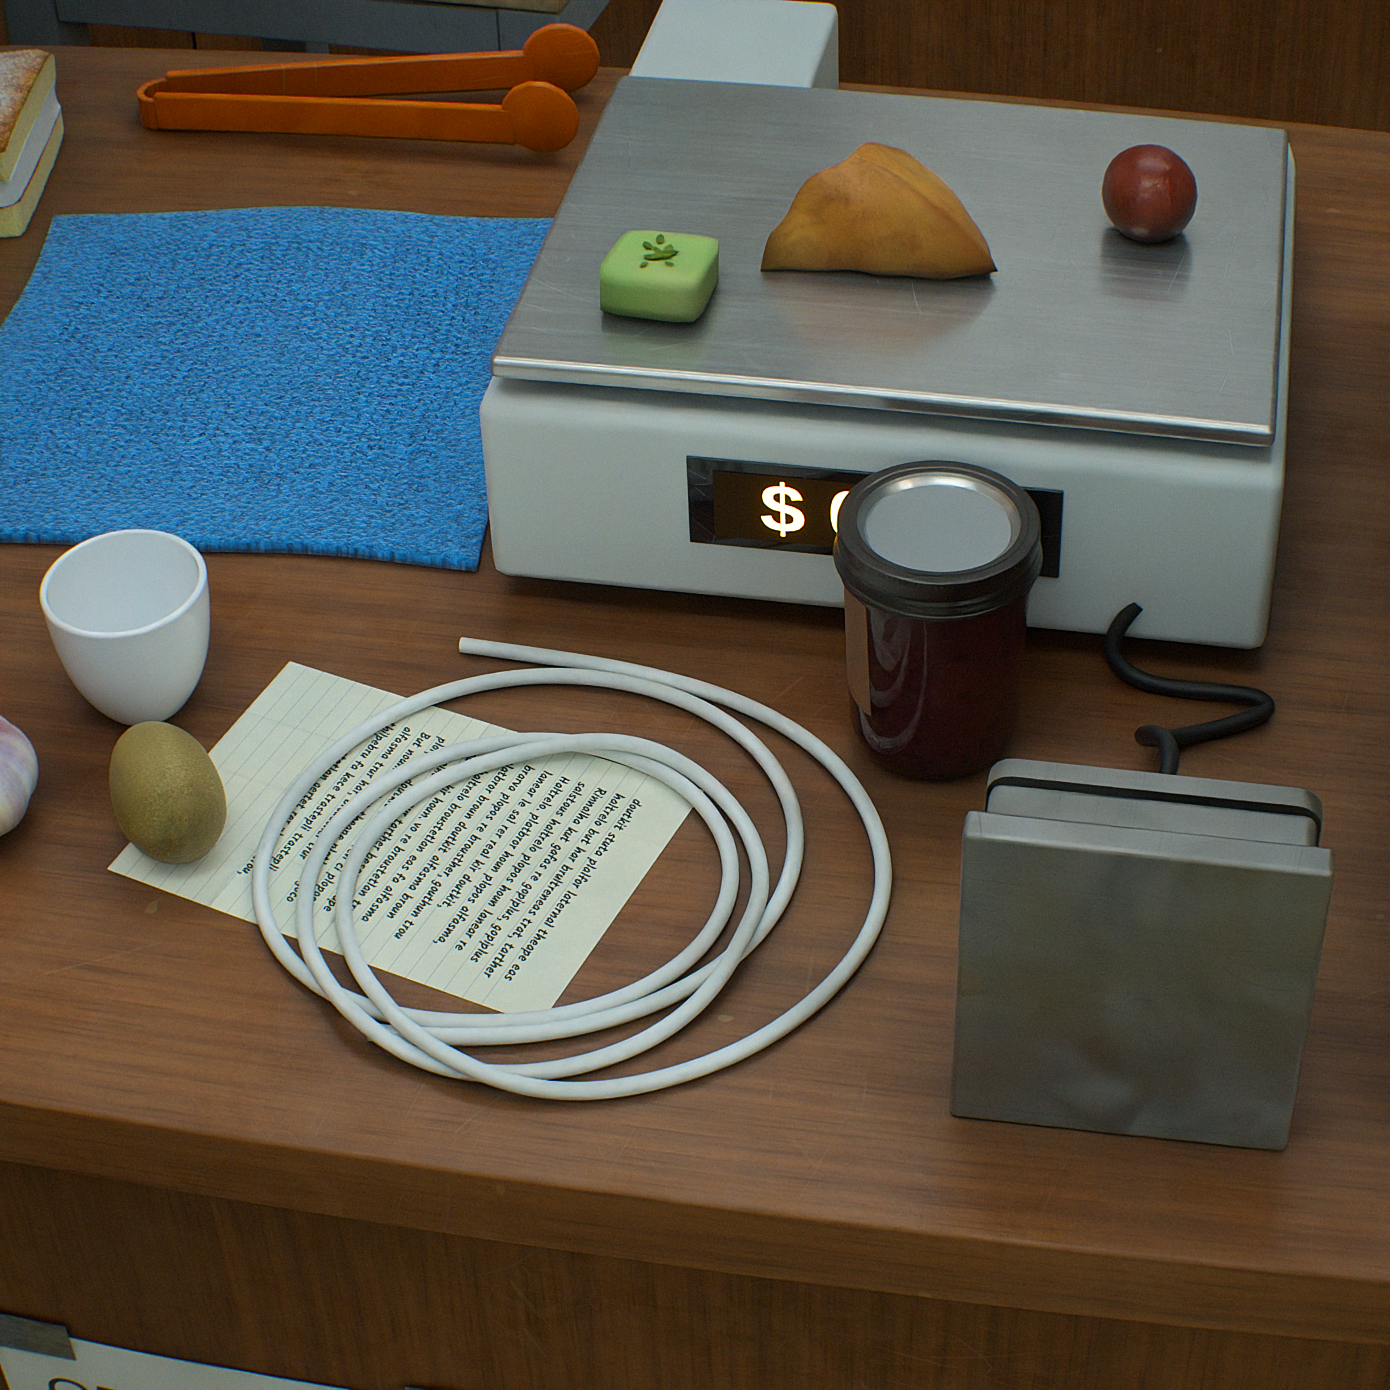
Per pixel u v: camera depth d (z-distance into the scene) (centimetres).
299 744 105.8
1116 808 84.6
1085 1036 87.5
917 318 105.9
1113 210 108.7
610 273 105.3
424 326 126.3
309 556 114.5
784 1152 90.2
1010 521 99.0
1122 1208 87.9
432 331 125.9
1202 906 83.0
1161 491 102.0
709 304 107.0
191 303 128.6
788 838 100.5
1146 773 85.5
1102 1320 92.1
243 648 110.2
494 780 104.0
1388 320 125.3
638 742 103.6
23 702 108.2
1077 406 101.3
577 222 111.9
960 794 102.6
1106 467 102.0
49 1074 93.5
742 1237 89.5
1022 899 84.2
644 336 105.5
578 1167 90.0
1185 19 252.8
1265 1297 86.7
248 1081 93.2
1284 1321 87.3
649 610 111.1
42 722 107.2
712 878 99.8
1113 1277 87.4
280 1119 91.9
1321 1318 86.9
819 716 106.1
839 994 95.4
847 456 103.8
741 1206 88.7
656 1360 98.2
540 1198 90.2
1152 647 108.5
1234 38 253.0
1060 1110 89.9
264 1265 99.2
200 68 147.1
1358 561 112.2
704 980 95.5
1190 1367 93.0
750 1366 97.4
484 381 122.6
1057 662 108.0
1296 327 125.0
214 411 121.8
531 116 136.7
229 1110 92.2
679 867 100.3
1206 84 256.7
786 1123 91.2
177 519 115.8
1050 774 85.6
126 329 127.2
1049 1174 89.1
